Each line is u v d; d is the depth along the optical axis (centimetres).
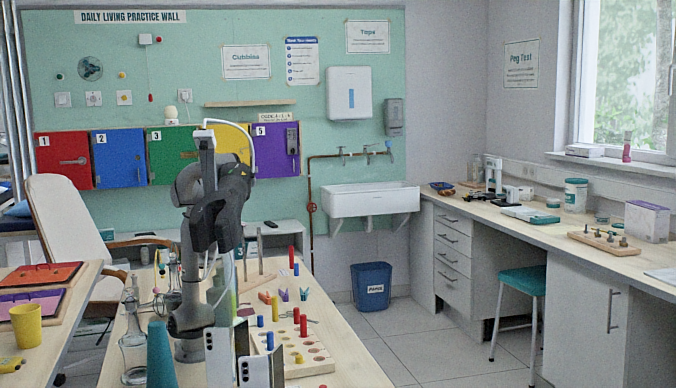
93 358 311.0
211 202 111.9
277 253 381.2
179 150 354.2
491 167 358.2
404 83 398.3
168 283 204.8
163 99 365.1
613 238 243.2
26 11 339.7
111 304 283.8
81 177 344.3
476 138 420.5
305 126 388.1
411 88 403.2
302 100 384.7
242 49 370.5
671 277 202.4
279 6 370.9
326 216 402.1
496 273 337.7
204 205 110.7
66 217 304.3
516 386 294.9
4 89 567.3
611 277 222.3
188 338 161.0
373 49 389.3
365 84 380.6
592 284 233.2
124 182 350.2
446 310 386.2
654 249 239.8
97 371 325.4
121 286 298.1
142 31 355.6
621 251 230.7
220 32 365.8
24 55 343.2
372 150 401.4
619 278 212.7
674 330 221.6
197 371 155.8
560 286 253.6
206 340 143.1
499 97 400.2
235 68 371.5
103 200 367.4
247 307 200.1
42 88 348.6
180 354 162.2
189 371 155.9
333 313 193.1
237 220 112.4
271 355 127.1
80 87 353.2
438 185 405.9
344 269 415.0
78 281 215.2
